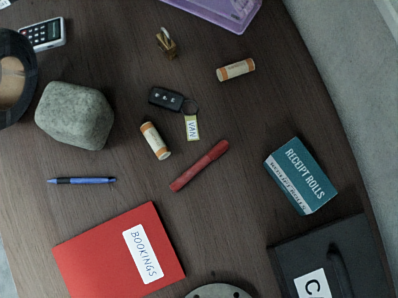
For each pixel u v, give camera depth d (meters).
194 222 0.577
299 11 0.530
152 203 0.569
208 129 0.576
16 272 0.602
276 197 0.567
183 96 0.566
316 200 0.503
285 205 0.566
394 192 0.475
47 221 0.597
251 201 0.570
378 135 0.466
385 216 0.524
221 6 0.568
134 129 0.585
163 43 0.540
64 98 0.482
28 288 0.600
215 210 0.575
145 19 0.584
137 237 0.570
